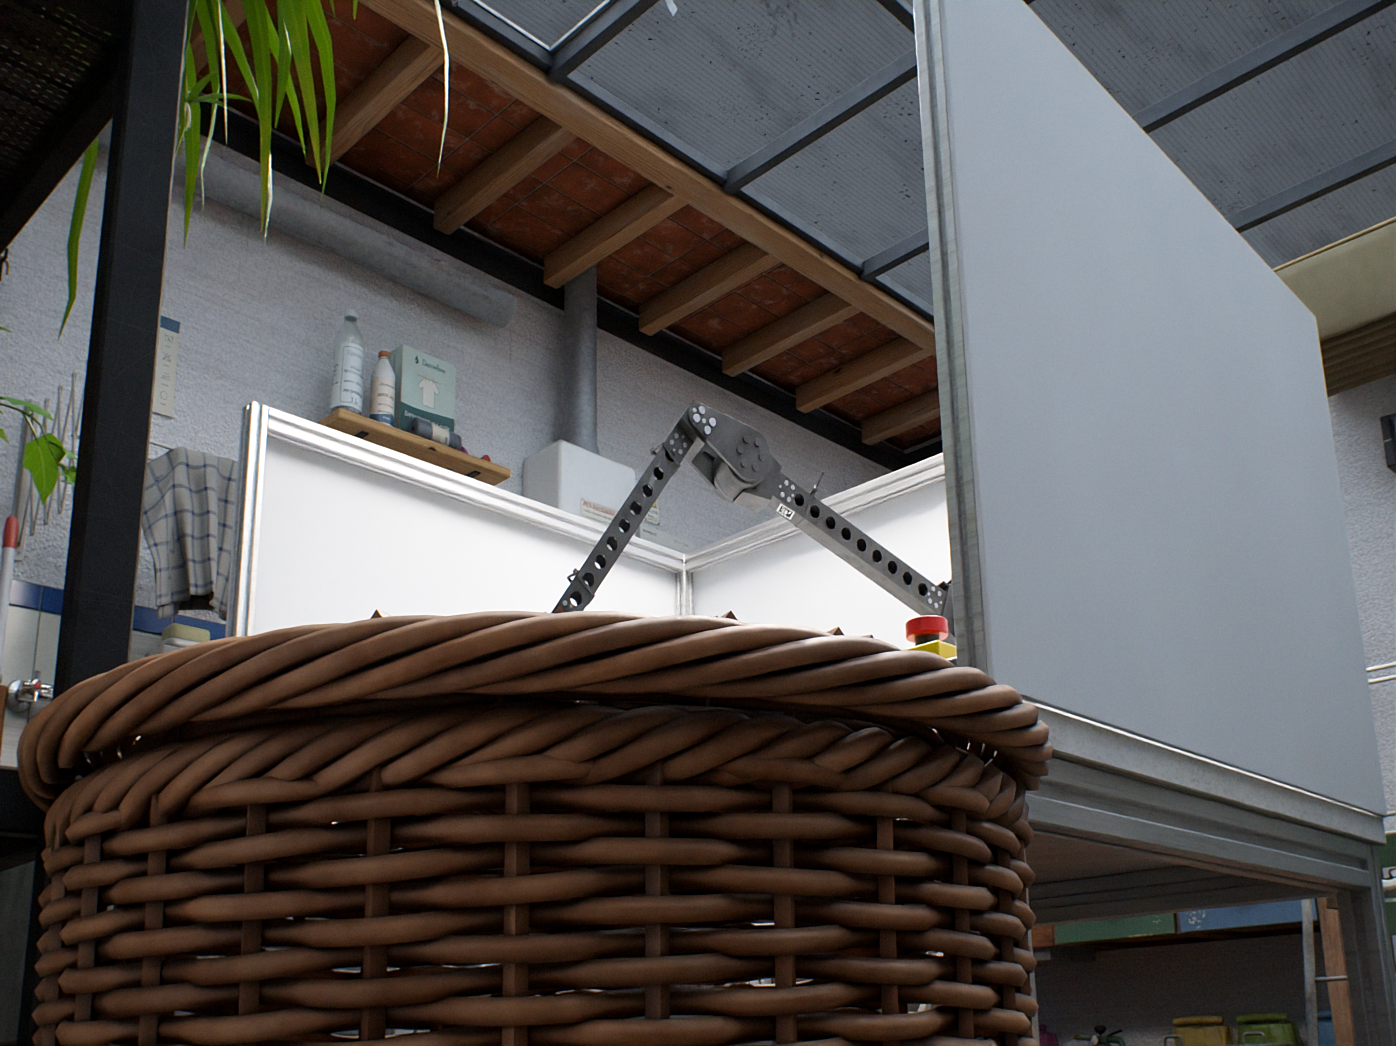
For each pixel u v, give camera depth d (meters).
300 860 0.710
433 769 0.400
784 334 4.730
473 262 4.163
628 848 0.396
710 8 3.279
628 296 4.589
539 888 0.389
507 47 3.326
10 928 2.410
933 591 1.904
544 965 0.393
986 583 1.088
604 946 0.394
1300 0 3.325
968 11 1.259
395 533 2.318
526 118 3.701
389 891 0.397
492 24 3.265
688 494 4.738
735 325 4.797
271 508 2.143
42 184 0.919
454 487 2.398
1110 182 1.456
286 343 3.612
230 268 3.526
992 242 1.209
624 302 4.624
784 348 4.781
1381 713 4.278
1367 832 1.748
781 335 4.740
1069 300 1.315
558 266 4.274
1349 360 4.280
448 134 3.753
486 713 0.405
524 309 4.302
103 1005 0.434
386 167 3.881
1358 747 1.766
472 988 0.389
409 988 0.384
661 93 3.562
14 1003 2.337
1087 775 1.195
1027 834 0.543
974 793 0.477
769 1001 0.401
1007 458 1.154
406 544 2.332
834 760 0.430
